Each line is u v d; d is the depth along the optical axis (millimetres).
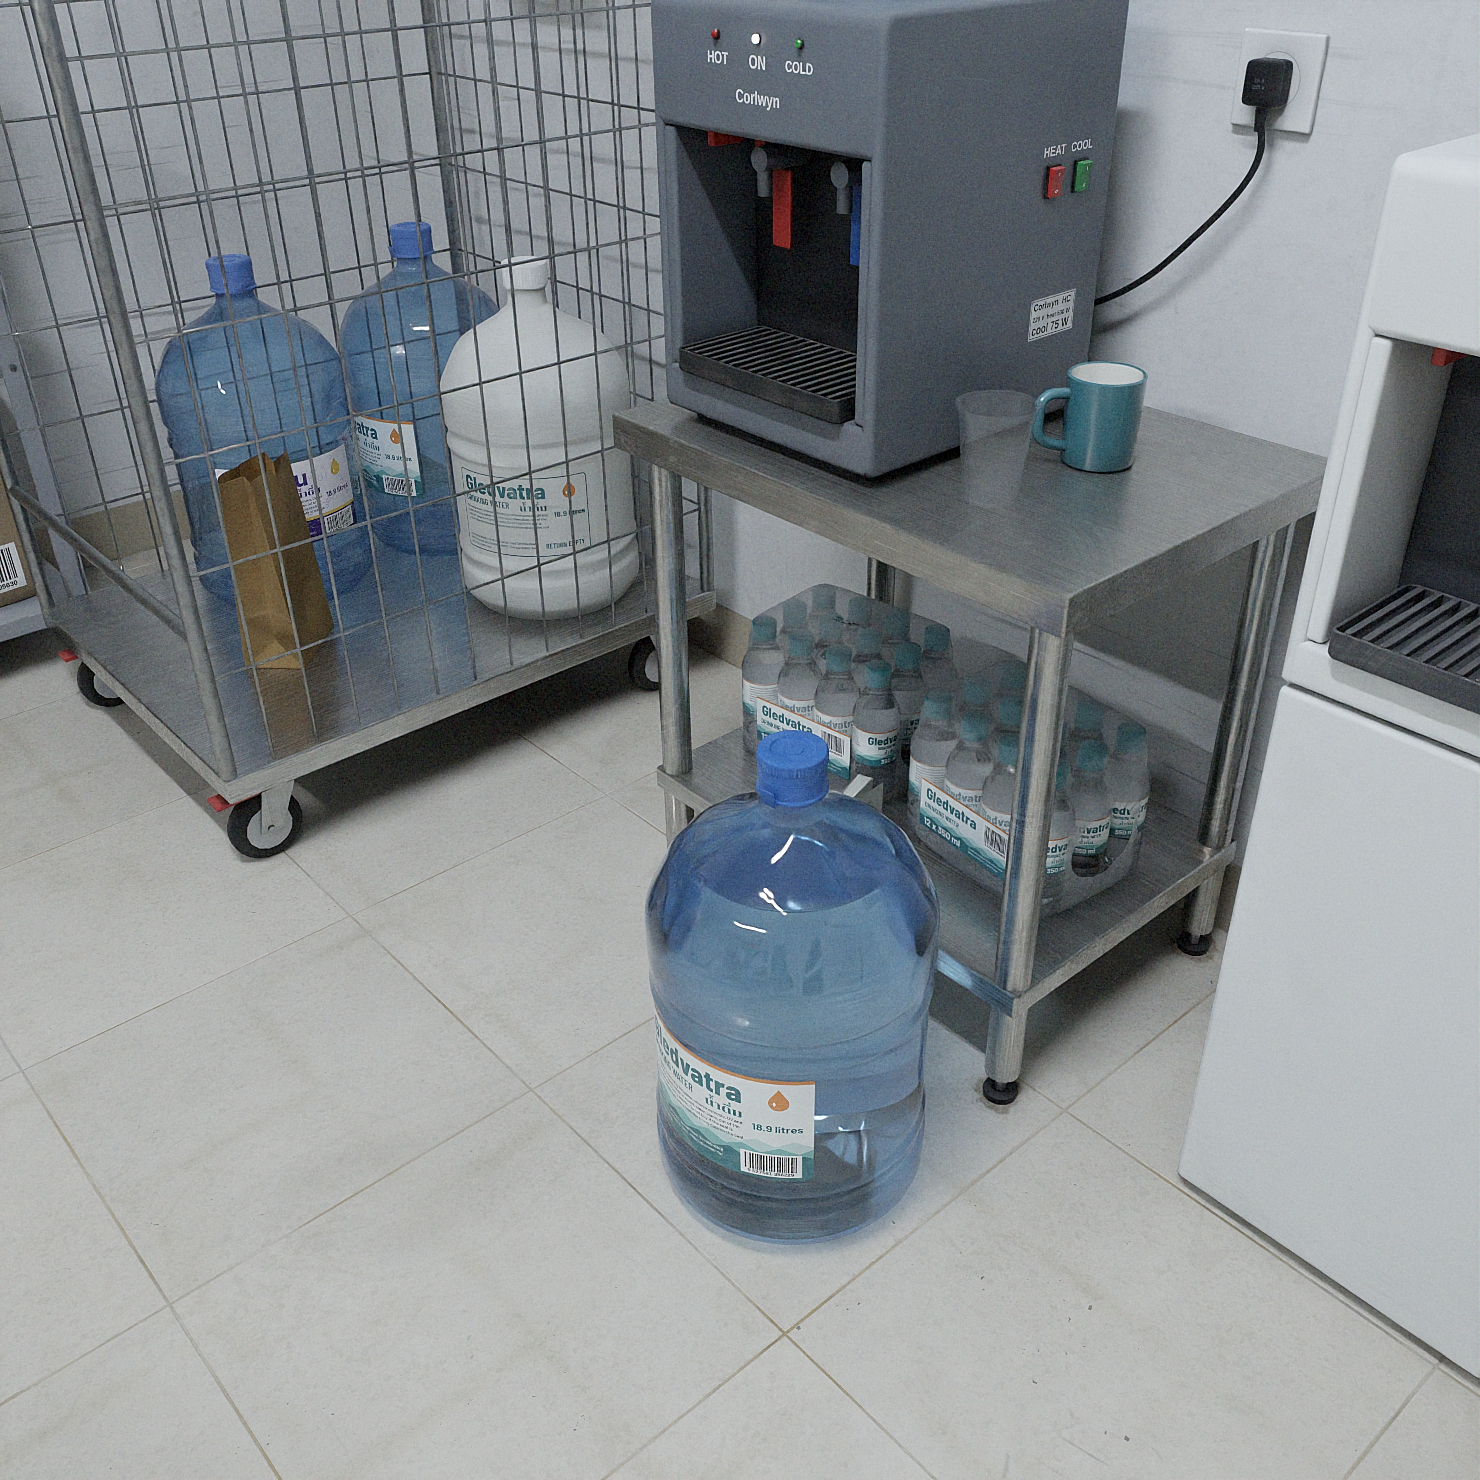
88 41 2386
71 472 2639
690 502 2295
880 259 1256
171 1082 1582
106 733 2211
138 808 2036
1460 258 919
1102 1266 1360
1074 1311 1319
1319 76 1314
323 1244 1395
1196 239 1471
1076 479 1391
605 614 2154
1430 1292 1240
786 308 1525
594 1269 1366
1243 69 1362
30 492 2605
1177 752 1730
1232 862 1725
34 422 2178
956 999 1676
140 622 2154
